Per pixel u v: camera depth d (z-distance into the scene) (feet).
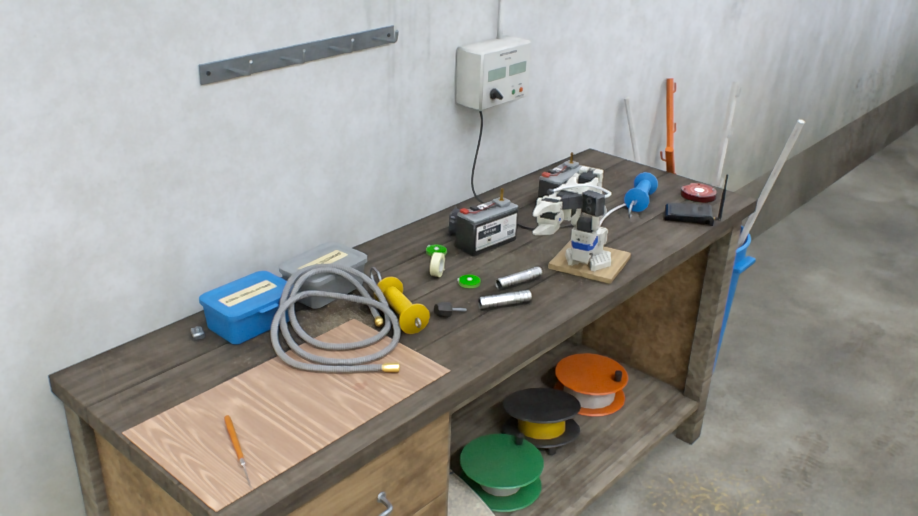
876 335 11.655
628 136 10.002
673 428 8.928
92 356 5.655
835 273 13.213
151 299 5.867
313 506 4.818
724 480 9.021
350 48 6.134
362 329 6.039
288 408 5.229
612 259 7.000
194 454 4.833
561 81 8.644
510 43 7.469
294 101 6.235
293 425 5.089
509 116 8.193
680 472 9.112
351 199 6.985
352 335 5.967
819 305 12.328
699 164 11.688
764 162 13.448
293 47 6.053
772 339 11.487
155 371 5.531
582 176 6.387
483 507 7.734
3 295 5.081
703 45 10.670
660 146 10.675
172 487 4.673
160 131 5.510
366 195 7.099
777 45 12.377
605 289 6.668
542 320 6.237
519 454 8.006
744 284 12.811
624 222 7.762
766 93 12.634
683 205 7.935
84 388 5.346
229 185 6.047
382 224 7.357
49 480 5.718
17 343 5.243
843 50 14.530
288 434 5.015
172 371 5.537
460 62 7.339
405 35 6.843
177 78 5.478
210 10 5.496
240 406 5.230
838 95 15.069
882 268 13.412
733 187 12.835
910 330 11.796
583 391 8.904
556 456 8.421
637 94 9.848
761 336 11.546
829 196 15.906
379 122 6.940
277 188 6.377
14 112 4.790
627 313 9.620
